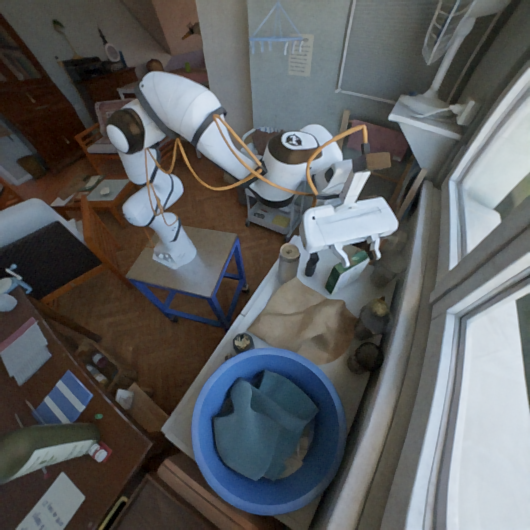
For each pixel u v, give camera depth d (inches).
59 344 25.85
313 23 35.43
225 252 40.81
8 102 85.88
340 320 26.44
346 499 11.40
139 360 51.73
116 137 16.22
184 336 55.62
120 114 15.34
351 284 29.44
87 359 48.38
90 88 108.39
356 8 31.18
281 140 14.68
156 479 18.53
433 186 30.77
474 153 21.86
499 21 26.03
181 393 47.63
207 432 17.31
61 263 43.81
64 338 49.55
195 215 82.53
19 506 16.68
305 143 14.94
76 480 17.57
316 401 20.05
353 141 48.40
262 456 16.54
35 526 15.98
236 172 18.97
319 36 36.69
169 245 35.36
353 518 10.79
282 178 16.27
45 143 100.23
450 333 14.04
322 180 15.63
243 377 21.63
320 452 16.98
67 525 15.93
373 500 11.27
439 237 24.26
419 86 35.10
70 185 76.25
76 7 99.12
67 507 16.49
